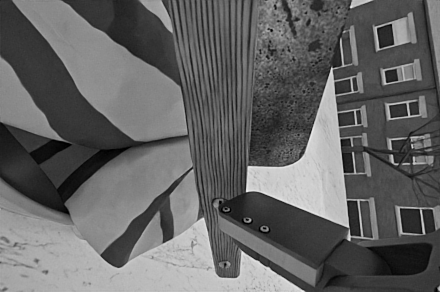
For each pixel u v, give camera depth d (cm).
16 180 14.7
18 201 10.4
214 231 12.1
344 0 6.0
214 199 10.3
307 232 7.4
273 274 44.2
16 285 16.0
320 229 7.6
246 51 6.1
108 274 20.8
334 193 86.6
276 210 8.6
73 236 18.9
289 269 6.7
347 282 5.7
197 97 7.0
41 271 17.1
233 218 8.0
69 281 18.4
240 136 7.9
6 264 15.7
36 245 17.0
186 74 6.5
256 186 42.5
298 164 60.4
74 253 18.9
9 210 12.9
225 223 8.3
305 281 6.4
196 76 6.6
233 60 6.2
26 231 16.7
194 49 6.1
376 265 6.5
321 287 6.6
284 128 8.8
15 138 14.9
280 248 6.8
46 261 17.4
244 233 7.7
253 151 9.6
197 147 8.3
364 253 6.8
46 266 17.4
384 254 6.8
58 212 11.6
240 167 8.8
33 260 16.8
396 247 6.5
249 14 5.5
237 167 8.9
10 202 10.3
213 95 6.9
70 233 18.8
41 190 15.7
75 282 18.7
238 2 5.4
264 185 45.0
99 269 20.2
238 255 13.9
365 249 7.0
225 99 7.0
